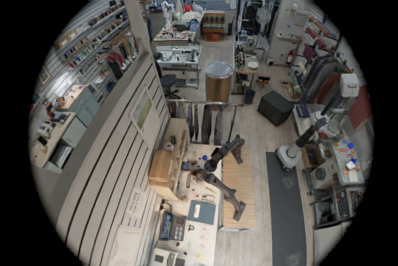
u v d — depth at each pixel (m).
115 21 3.823
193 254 1.318
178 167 1.470
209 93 3.223
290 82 3.840
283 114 2.911
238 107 3.605
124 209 0.878
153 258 1.193
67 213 0.480
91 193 0.610
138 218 1.055
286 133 3.126
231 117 3.434
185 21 4.433
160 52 3.592
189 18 4.650
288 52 4.276
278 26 3.750
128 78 0.862
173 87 4.134
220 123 1.829
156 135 1.293
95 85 3.626
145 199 1.160
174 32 4.076
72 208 0.506
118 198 0.814
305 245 1.960
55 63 2.427
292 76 3.640
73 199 0.513
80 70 3.094
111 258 0.729
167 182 1.206
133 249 0.984
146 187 1.177
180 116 2.066
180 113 2.067
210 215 1.496
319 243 1.777
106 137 0.692
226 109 3.582
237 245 2.054
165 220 1.318
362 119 1.668
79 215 0.539
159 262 1.174
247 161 1.810
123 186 0.860
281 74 4.332
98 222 0.652
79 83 3.059
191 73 4.481
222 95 3.185
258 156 2.854
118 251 0.801
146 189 1.180
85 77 3.274
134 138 0.958
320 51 2.974
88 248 0.571
